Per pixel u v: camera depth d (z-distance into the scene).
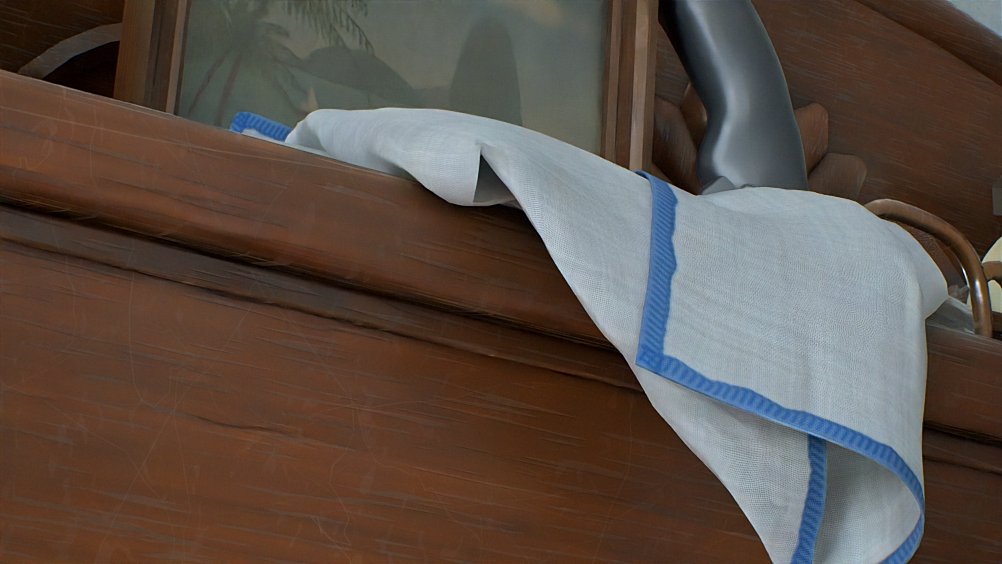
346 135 0.458
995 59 0.917
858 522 0.428
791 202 0.468
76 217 0.391
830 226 0.449
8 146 0.372
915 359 0.427
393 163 0.412
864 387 0.411
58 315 0.397
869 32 0.893
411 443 0.429
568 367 0.439
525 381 0.440
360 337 0.424
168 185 0.385
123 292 0.403
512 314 0.419
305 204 0.397
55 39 0.741
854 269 0.435
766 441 0.411
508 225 0.416
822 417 0.400
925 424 0.473
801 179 0.755
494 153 0.394
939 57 0.909
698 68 0.762
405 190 0.407
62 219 0.393
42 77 0.730
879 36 0.895
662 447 0.454
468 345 0.429
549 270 0.419
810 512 0.416
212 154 0.389
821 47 0.882
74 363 0.399
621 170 0.435
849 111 0.888
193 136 0.388
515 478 0.439
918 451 0.412
